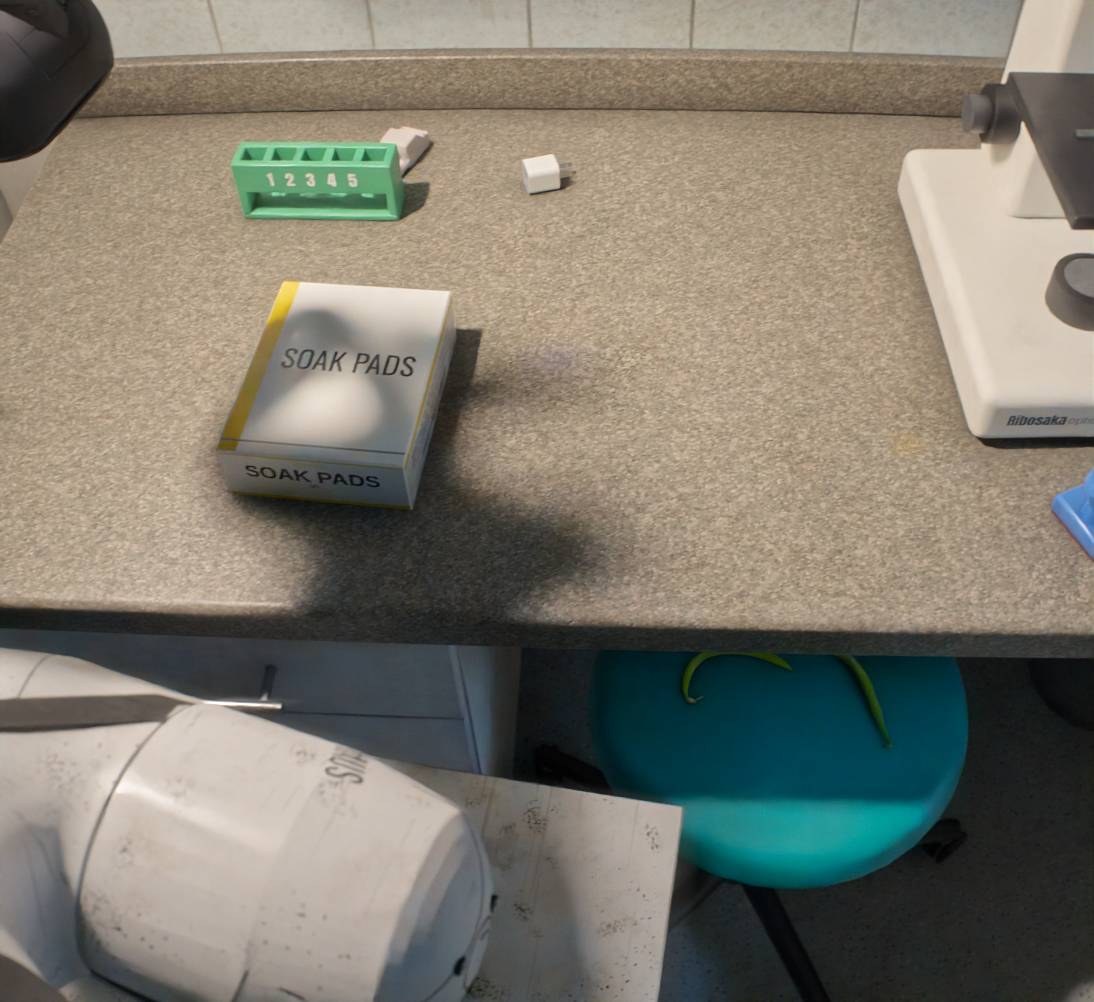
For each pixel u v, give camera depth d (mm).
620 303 976
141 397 931
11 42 606
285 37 1115
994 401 830
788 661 1064
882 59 1084
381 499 846
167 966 386
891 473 859
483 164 1098
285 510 857
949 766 1001
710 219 1039
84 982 731
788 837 966
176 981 387
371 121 1147
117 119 1171
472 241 1031
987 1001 1339
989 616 782
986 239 927
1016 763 1523
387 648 875
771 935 1301
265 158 1020
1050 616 780
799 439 882
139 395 933
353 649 879
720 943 1398
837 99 1118
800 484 856
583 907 755
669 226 1034
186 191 1091
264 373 872
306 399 854
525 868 772
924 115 1126
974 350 857
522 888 764
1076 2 786
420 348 882
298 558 831
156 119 1167
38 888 382
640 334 954
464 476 871
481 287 994
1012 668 1609
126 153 1134
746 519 838
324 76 1128
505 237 1032
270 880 378
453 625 806
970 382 856
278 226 1054
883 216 1035
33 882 379
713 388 915
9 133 627
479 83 1127
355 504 856
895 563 811
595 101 1137
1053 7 816
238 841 385
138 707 424
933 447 873
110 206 1083
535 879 767
